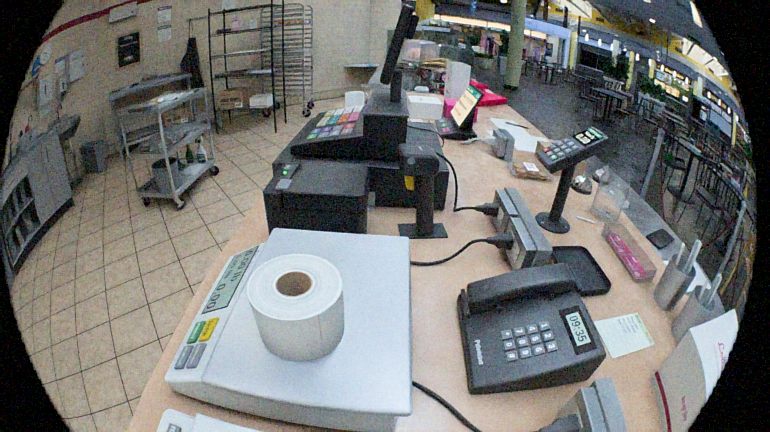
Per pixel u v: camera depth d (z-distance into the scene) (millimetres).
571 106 7556
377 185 789
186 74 3545
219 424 207
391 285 437
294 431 341
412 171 622
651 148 5161
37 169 1699
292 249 493
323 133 822
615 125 6419
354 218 602
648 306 509
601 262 643
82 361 1065
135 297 1569
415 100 1541
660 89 8001
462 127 1346
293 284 356
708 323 286
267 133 4098
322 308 305
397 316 390
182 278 1769
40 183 1773
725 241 2073
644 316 487
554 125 5360
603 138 620
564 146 677
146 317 1462
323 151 794
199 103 4312
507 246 624
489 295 480
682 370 277
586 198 917
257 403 316
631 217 916
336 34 5361
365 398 292
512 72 8203
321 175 643
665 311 487
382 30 5760
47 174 1879
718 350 225
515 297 500
